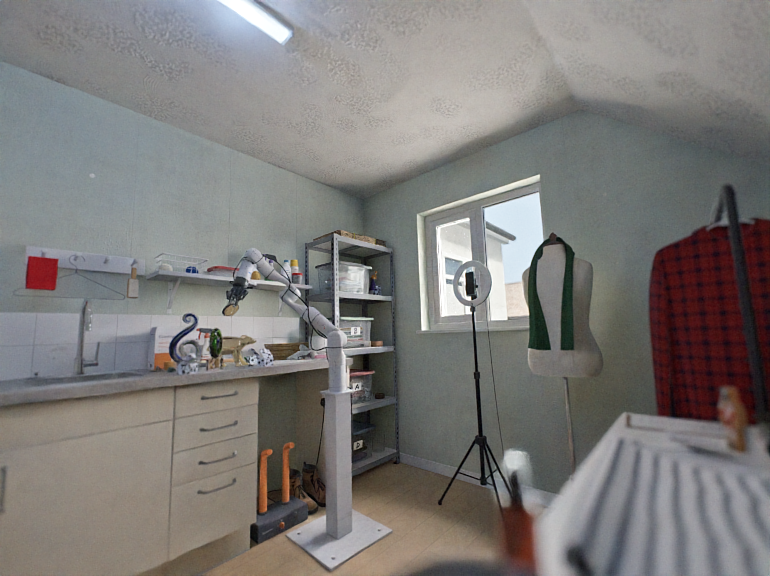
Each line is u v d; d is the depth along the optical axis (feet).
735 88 3.911
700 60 3.799
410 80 5.864
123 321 5.956
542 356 5.743
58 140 5.580
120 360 5.869
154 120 6.666
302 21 4.700
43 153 5.430
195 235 7.012
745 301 3.340
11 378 4.916
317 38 4.976
